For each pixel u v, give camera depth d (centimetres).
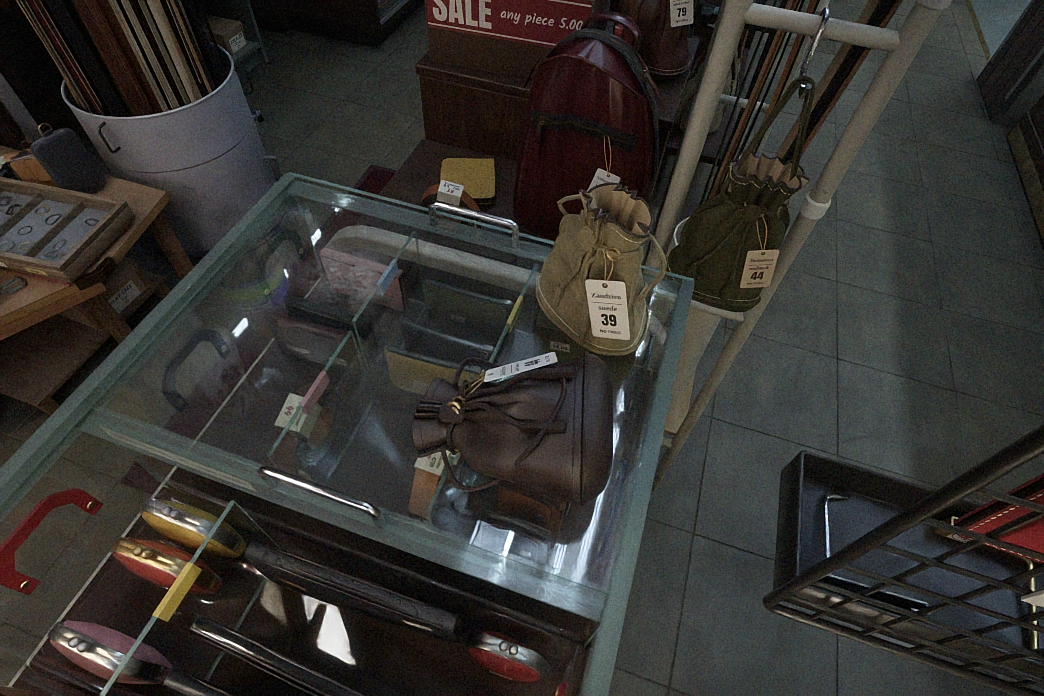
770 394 157.4
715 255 65.0
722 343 167.6
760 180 56.8
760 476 142.4
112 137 142.1
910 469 145.6
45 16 121.1
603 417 39.9
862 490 34.9
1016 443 15.8
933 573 32.6
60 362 144.9
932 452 148.8
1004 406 158.8
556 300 51.5
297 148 213.8
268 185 177.9
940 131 243.3
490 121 98.8
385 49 261.7
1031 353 170.9
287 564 46.6
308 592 49.5
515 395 40.2
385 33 267.0
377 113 230.1
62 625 44.6
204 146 150.8
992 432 153.5
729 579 127.0
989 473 16.7
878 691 115.0
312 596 50.7
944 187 219.1
